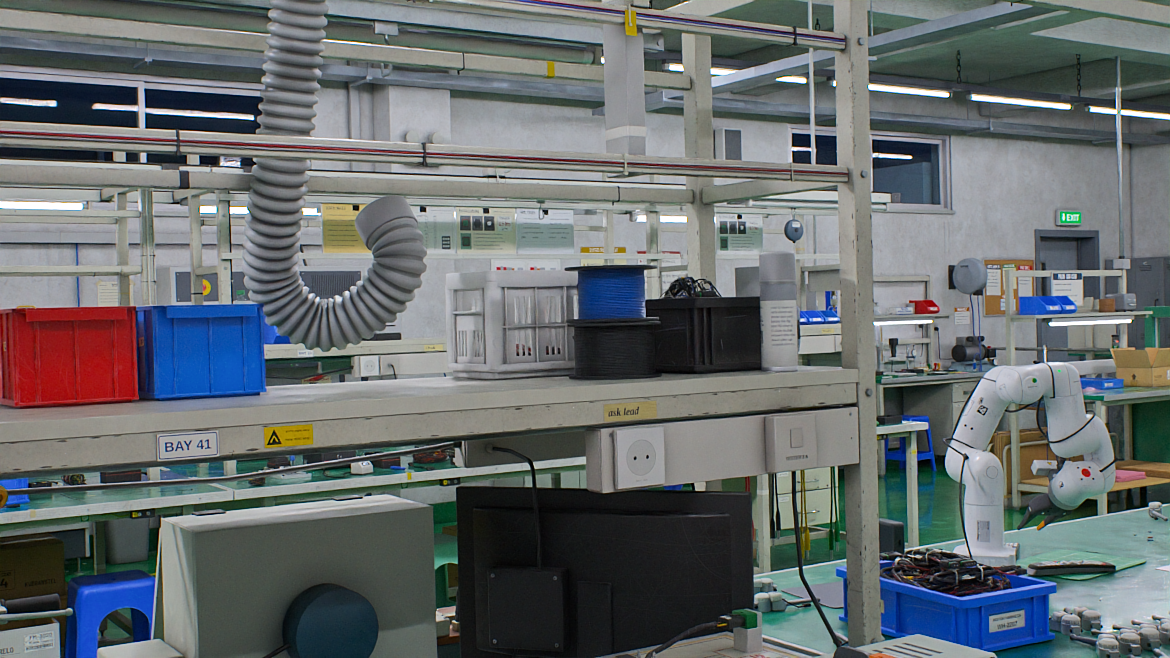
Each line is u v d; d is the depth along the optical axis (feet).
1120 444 36.118
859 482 6.842
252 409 5.061
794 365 6.755
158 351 5.620
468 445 7.049
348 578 6.249
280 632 6.065
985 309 40.393
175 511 15.313
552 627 6.393
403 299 6.592
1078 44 29.472
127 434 4.809
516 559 6.559
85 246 25.916
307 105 6.213
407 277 6.557
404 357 18.430
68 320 5.371
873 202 22.023
